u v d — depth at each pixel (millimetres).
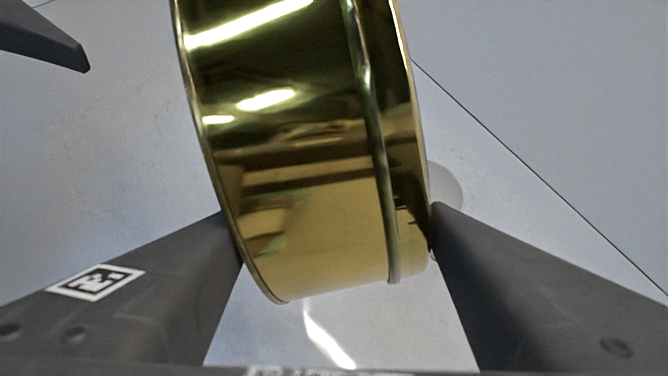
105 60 601
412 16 624
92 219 489
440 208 143
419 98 637
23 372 54
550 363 68
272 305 468
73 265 464
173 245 111
